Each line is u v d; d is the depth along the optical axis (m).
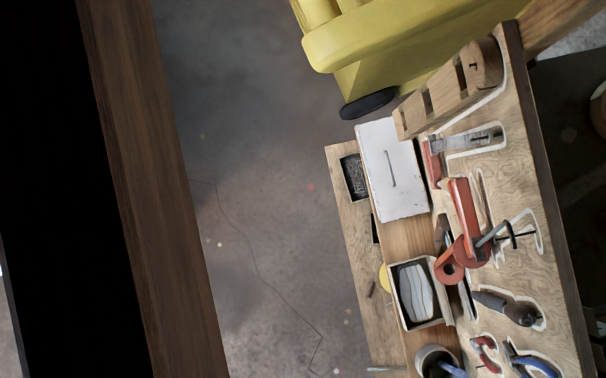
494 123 1.039
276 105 2.828
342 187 2.017
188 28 2.838
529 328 1.089
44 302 0.214
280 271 2.808
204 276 0.337
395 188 1.621
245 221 2.814
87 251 0.214
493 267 1.222
